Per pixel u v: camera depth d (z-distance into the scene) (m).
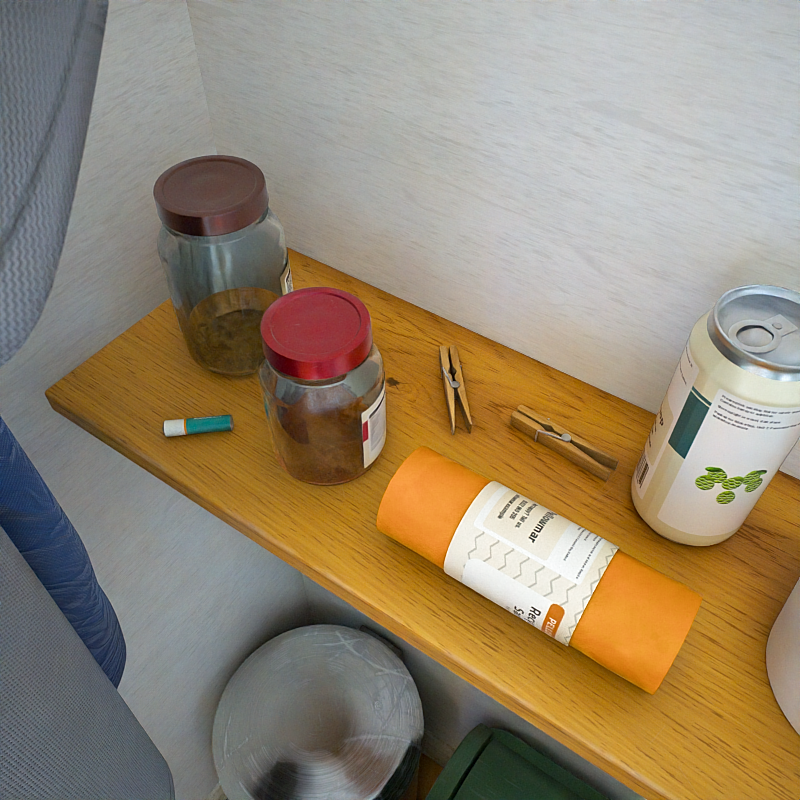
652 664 0.344
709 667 0.384
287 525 0.439
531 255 0.473
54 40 0.171
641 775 0.351
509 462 0.469
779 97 0.334
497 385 0.512
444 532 0.385
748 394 0.328
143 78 0.503
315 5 0.447
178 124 0.546
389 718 0.939
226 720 0.944
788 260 0.379
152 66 0.505
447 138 0.453
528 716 0.378
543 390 0.509
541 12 0.371
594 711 0.369
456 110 0.437
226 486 0.457
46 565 0.371
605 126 0.390
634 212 0.412
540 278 0.481
